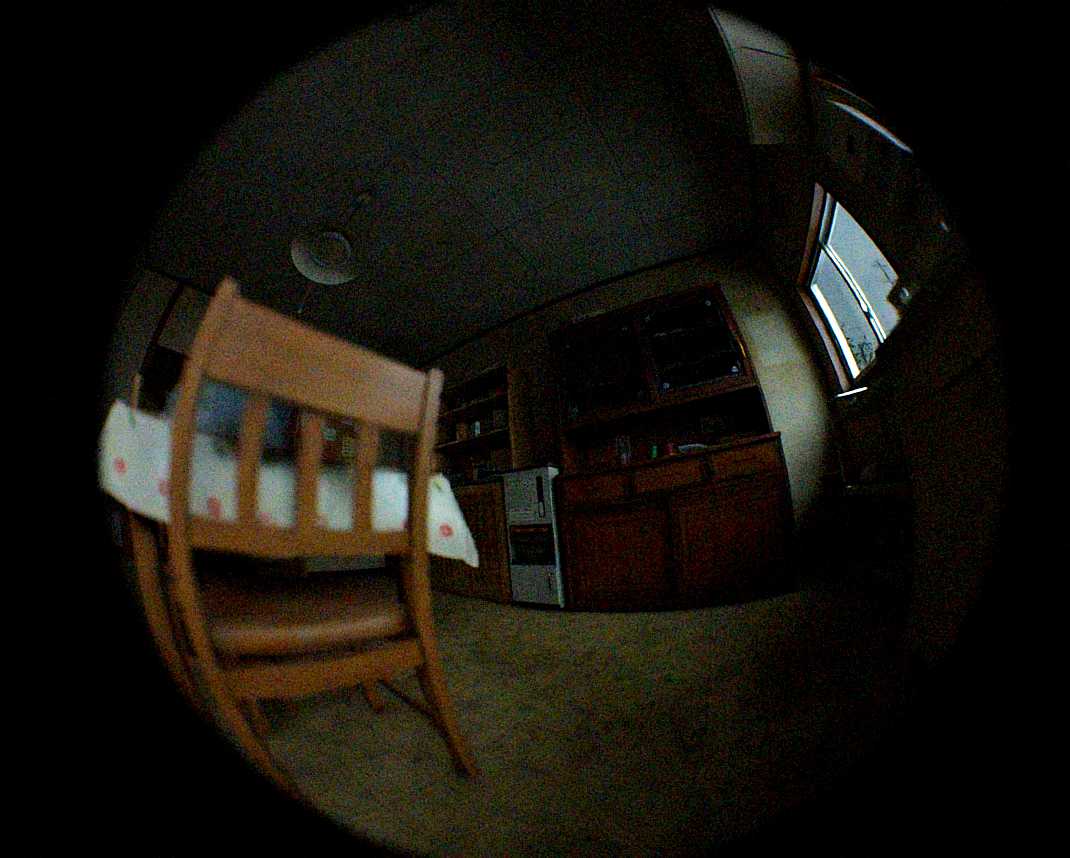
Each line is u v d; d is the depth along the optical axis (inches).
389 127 27.42
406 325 96.91
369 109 20.78
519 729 17.34
